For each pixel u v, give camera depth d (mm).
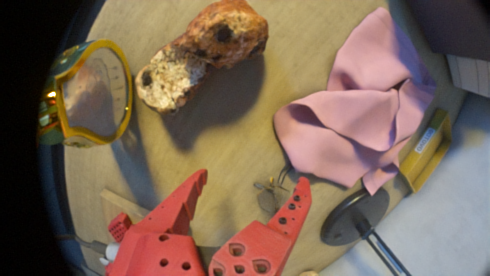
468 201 213
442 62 213
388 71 167
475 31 86
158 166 171
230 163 195
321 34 156
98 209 165
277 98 176
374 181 272
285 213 82
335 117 184
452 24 112
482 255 128
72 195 138
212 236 241
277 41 150
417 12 147
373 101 168
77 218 154
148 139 155
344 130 190
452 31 121
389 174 268
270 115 182
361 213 283
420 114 202
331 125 184
